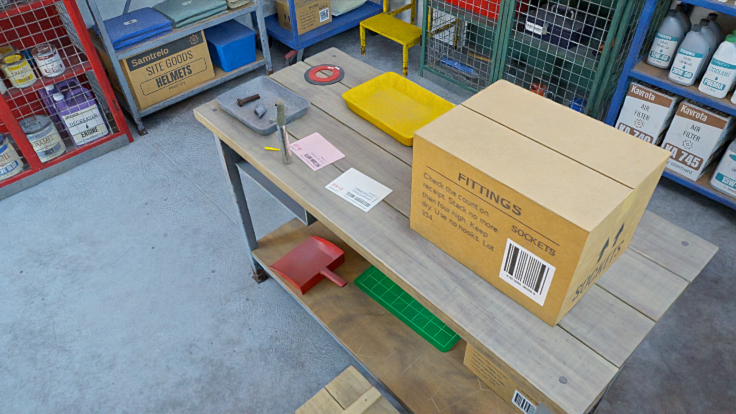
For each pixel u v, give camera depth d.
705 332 2.018
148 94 3.014
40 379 1.968
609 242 1.028
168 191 2.716
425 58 3.328
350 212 1.329
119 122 2.899
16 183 2.717
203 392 1.909
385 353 1.775
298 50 3.472
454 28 3.440
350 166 1.462
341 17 3.721
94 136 2.897
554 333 1.058
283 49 3.800
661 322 2.057
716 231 2.391
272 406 1.862
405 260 1.209
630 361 1.941
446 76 3.243
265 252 2.122
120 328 2.120
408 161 1.470
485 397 1.652
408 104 1.668
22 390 1.939
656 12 2.614
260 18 3.224
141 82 2.949
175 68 3.054
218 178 2.778
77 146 2.879
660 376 1.895
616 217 0.956
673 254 1.196
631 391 1.858
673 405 1.817
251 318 2.134
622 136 1.053
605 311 1.093
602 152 1.019
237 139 1.571
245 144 1.552
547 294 1.027
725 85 2.145
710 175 2.458
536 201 0.926
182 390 1.918
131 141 3.035
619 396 1.846
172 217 2.576
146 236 2.488
